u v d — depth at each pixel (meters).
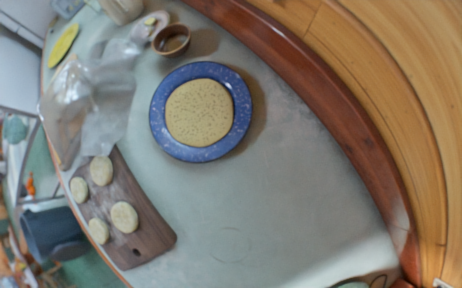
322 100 0.223
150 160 0.280
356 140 0.206
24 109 0.369
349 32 0.115
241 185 0.268
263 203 0.263
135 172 0.279
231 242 0.259
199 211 0.267
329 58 0.171
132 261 0.243
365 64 0.127
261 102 0.280
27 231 0.571
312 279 0.239
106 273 1.104
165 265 0.258
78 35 0.341
